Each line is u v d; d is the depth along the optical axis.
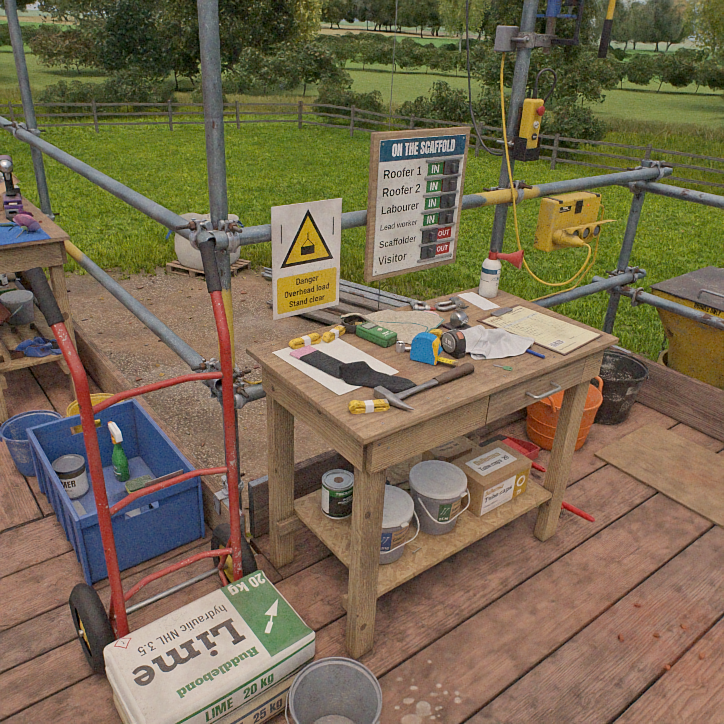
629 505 2.546
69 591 2.045
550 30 2.285
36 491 2.466
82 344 3.257
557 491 2.249
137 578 2.105
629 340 9.979
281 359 1.783
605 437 2.977
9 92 36.719
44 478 2.333
